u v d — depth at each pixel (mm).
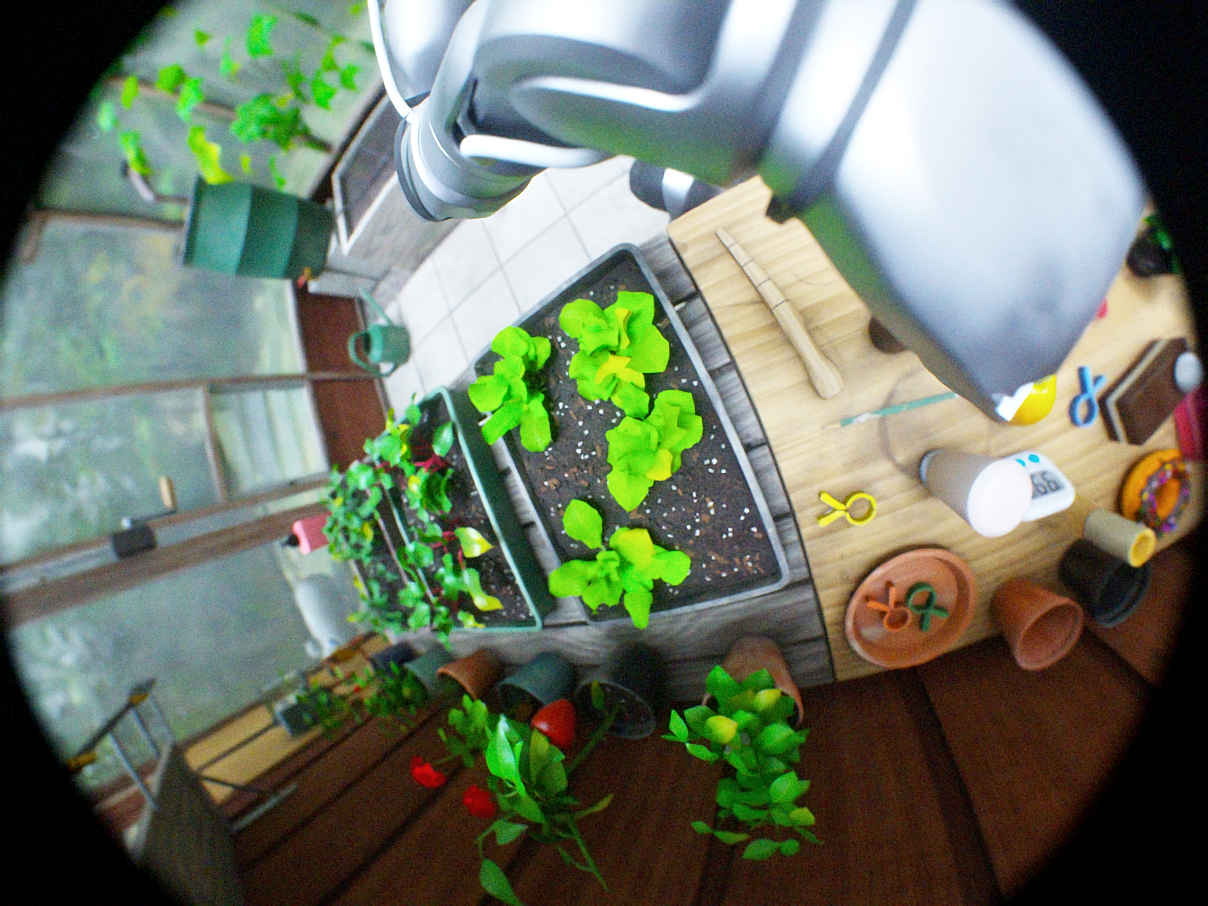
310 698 614
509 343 326
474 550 390
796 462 295
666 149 52
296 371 4553
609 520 353
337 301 1709
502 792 348
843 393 265
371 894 179
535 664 449
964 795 117
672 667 395
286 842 245
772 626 329
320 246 1264
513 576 433
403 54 102
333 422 1515
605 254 287
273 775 408
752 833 195
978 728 155
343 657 931
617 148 58
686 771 304
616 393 293
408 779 400
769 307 271
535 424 345
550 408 354
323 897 161
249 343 5857
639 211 1036
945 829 102
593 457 342
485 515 433
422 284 1563
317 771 429
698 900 152
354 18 2782
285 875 178
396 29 90
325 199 1362
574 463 350
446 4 85
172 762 210
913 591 242
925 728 200
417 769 247
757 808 219
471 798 275
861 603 276
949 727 178
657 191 389
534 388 366
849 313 248
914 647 248
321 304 1604
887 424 250
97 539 474
